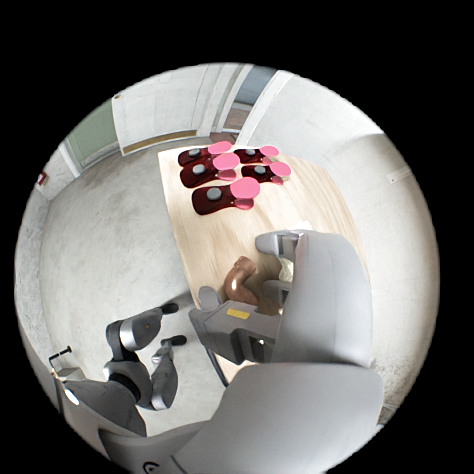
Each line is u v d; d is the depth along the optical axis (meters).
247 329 0.060
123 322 0.299
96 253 0.817
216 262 0.178
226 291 0.161
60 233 0.637
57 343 0.511
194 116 0.761
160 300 0.952
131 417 0.111
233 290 0.157
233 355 0.067
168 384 0.359
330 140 0.212
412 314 0.115
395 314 0.204
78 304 0.718
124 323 0.296
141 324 0.340
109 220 0.864
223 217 0.186
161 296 0.957
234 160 0.157
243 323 0.065
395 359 0.154
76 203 0.711
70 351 0.582
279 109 0.257
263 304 0.189
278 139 0.417
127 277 0.895
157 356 0.574
